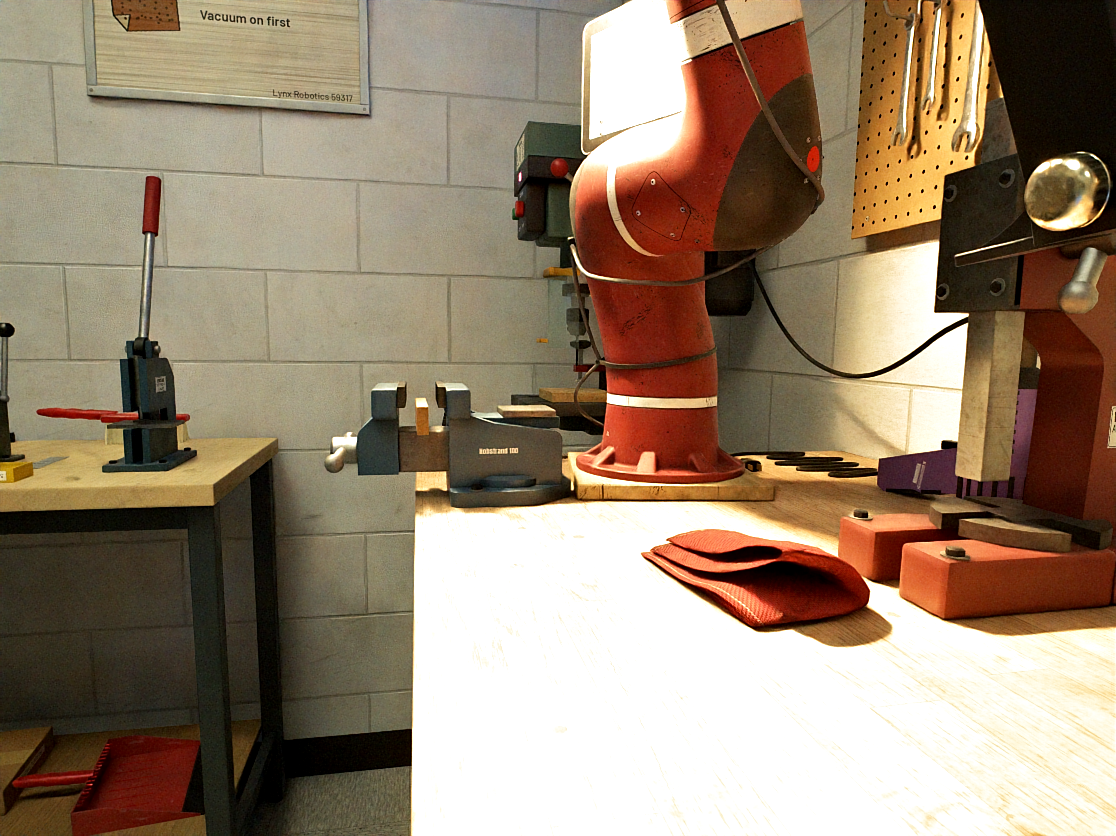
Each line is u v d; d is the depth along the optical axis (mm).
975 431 495
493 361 1670
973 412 496
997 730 318
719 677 366
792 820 256
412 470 756
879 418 1068
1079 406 502
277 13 1477
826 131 1196
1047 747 304
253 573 1620
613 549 589
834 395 1184
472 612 449
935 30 880
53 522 1058
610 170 702
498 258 1642
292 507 1619
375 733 1726
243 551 1610
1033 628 434
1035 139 158
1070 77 146
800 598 449
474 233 1623
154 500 1046
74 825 1202
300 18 1487
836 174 1170
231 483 1164
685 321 801
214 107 1481
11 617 1527
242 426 1575
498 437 752
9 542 1508
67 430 1503
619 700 341
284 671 1664
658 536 630
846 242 1145
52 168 1435
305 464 1613
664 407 802
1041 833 250
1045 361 530
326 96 1517
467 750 297
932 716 329
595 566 544
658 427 804
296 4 1482
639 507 740
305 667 1672
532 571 530
